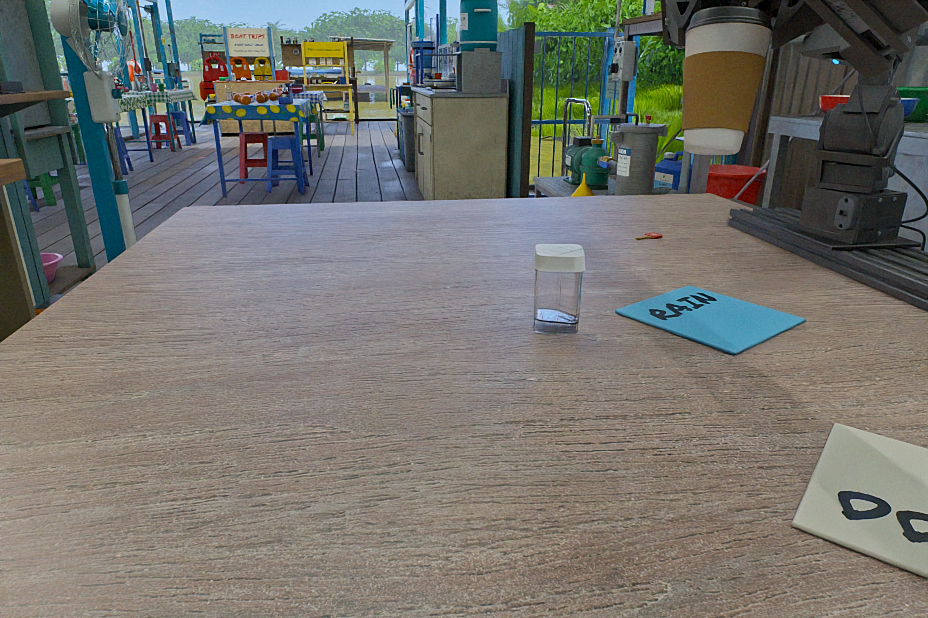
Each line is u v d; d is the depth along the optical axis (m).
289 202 5.116
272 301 0.769
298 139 5.232
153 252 0.975
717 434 0.488
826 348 0.639
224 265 0.910
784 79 3.034
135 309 0.743
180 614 0.327
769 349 0.637
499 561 0.362
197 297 0.782
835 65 2.688
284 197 5.316
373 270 0.888
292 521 0.394
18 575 0.352
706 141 0.505
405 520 0.395
